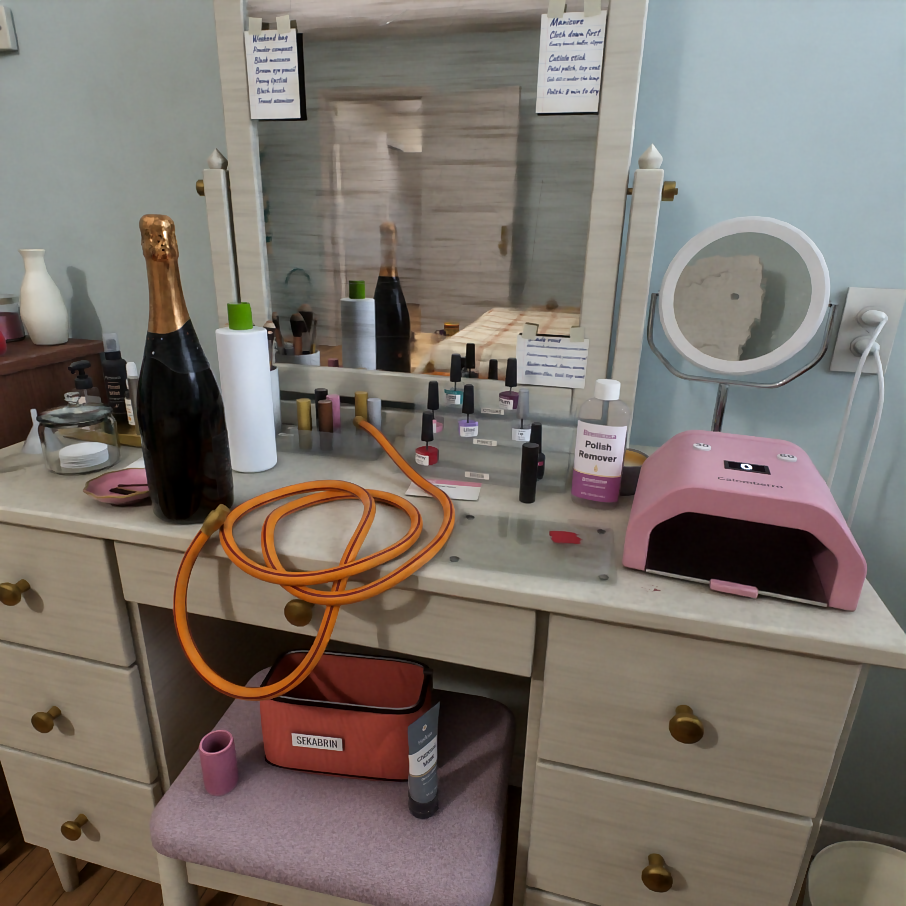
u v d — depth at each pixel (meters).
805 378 0.882
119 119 1.015
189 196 1.028
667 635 0.563
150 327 0.623
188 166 1.011
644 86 0.815
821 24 0.748
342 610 0.650
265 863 0.656
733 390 0.912
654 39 0.795
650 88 0.814
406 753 0.710
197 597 0.697
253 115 0.864
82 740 0.839
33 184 1.095
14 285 1.178
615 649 0.582
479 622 0.611
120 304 1.132
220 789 0.708
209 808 0.698
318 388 0.943
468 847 0.662
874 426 0.800
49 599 0.762
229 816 0.690
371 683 0.792
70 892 1.045
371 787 0.726
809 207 0.813
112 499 0.695
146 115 1.001
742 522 0.691
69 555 0.727
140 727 0.802
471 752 0.778
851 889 0.858
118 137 1.026
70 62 1.004
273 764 0.743
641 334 0.826
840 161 0.788
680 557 0.614
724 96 0.796
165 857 0.698
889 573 0.941
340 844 0.662
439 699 0.865
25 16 0.998
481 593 0.582
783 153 0.800
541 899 0.716
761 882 0.628
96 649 0.770
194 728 0.893
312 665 0.588
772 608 0.548
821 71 0.763
